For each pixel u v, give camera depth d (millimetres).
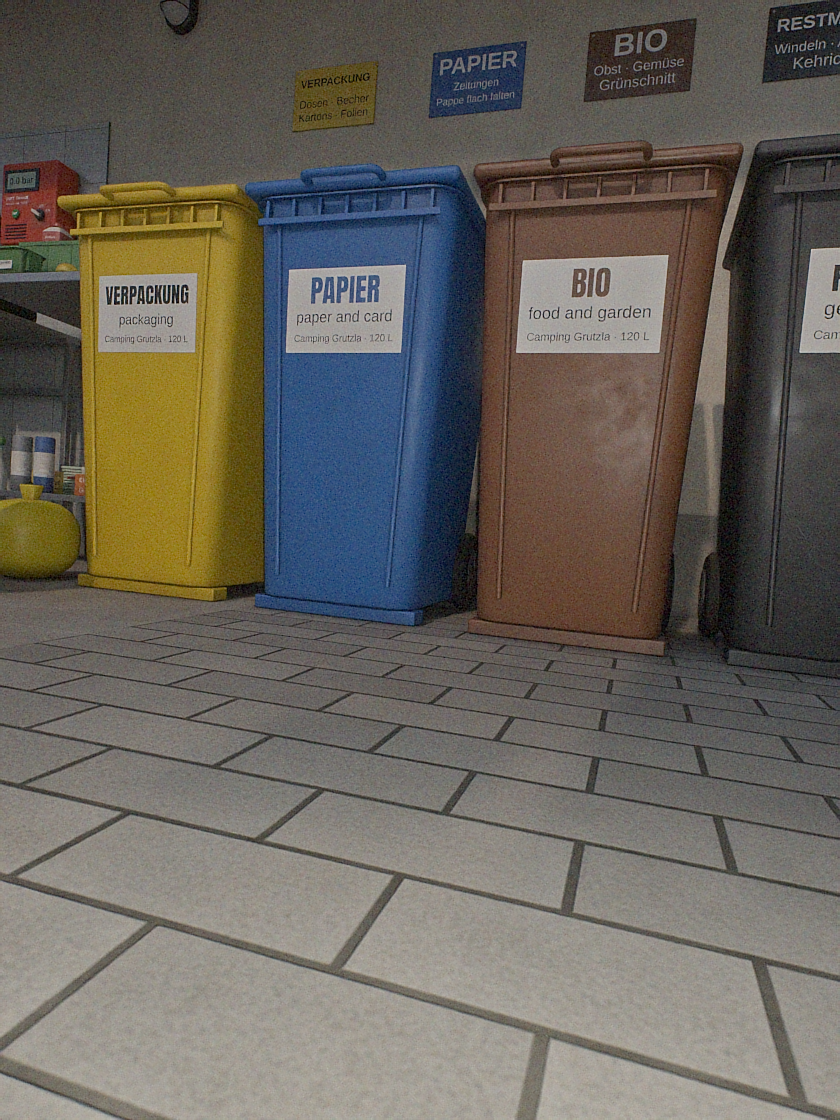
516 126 2186
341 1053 284
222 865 425
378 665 1043
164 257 1561
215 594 1610
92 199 1577
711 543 2041
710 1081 284
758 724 866
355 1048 287
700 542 2050
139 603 1493
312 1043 288
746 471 1263
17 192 2625
